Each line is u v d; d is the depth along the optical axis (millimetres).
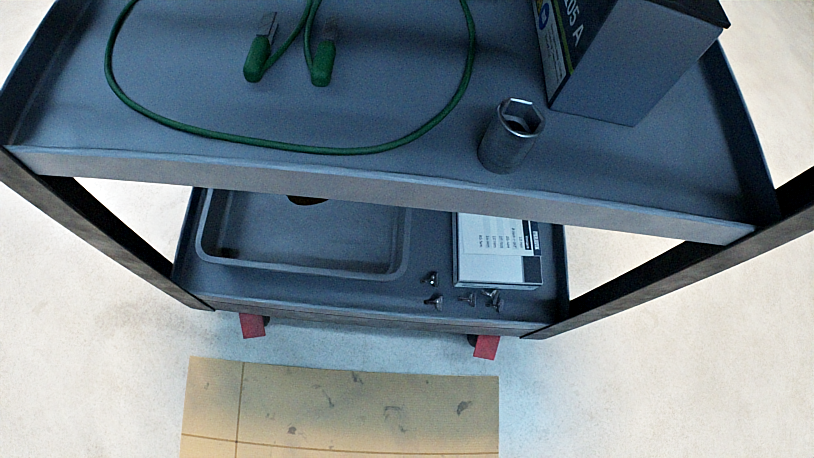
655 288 325
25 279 649
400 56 252
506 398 689
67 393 594
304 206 552
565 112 250
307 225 543
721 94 277
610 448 673
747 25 1245
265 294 508
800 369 770
